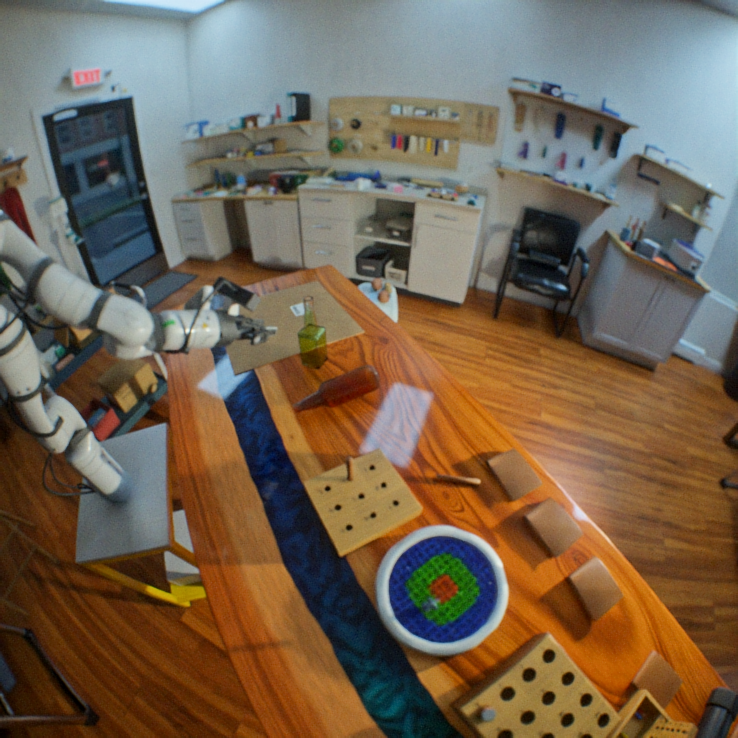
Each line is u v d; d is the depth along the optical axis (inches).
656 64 38.99
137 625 33.86
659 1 25.85
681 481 54.78
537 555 21.23
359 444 28.98
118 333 14.60
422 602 18.86
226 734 24.22
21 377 12.87
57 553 38.31
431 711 13.29
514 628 17.24
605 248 85.23
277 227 106.07
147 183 98.04
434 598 19.04
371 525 22.15
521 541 22.21
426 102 77.04
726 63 26.89
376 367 36.62
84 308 13.19
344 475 25.15
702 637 27.74
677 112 45.17
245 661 15.19
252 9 62.12
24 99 35.58
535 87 59.08
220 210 121.88
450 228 84.30
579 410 72.13
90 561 20.23
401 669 15.60
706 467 56.62
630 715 9.50
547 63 55.08
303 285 50.32
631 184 68.26
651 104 48.27
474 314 101.75
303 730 12.04
